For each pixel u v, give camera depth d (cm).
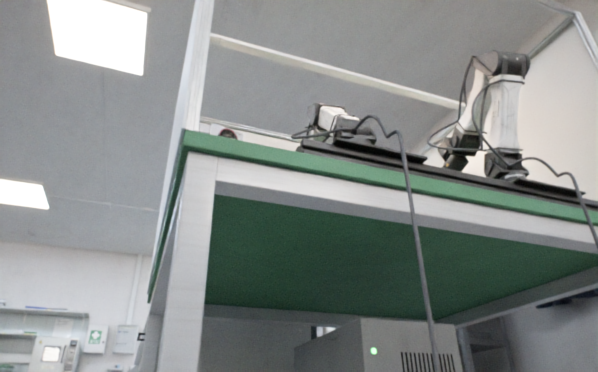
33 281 565.9
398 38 283.9
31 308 528.9
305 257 108.1
